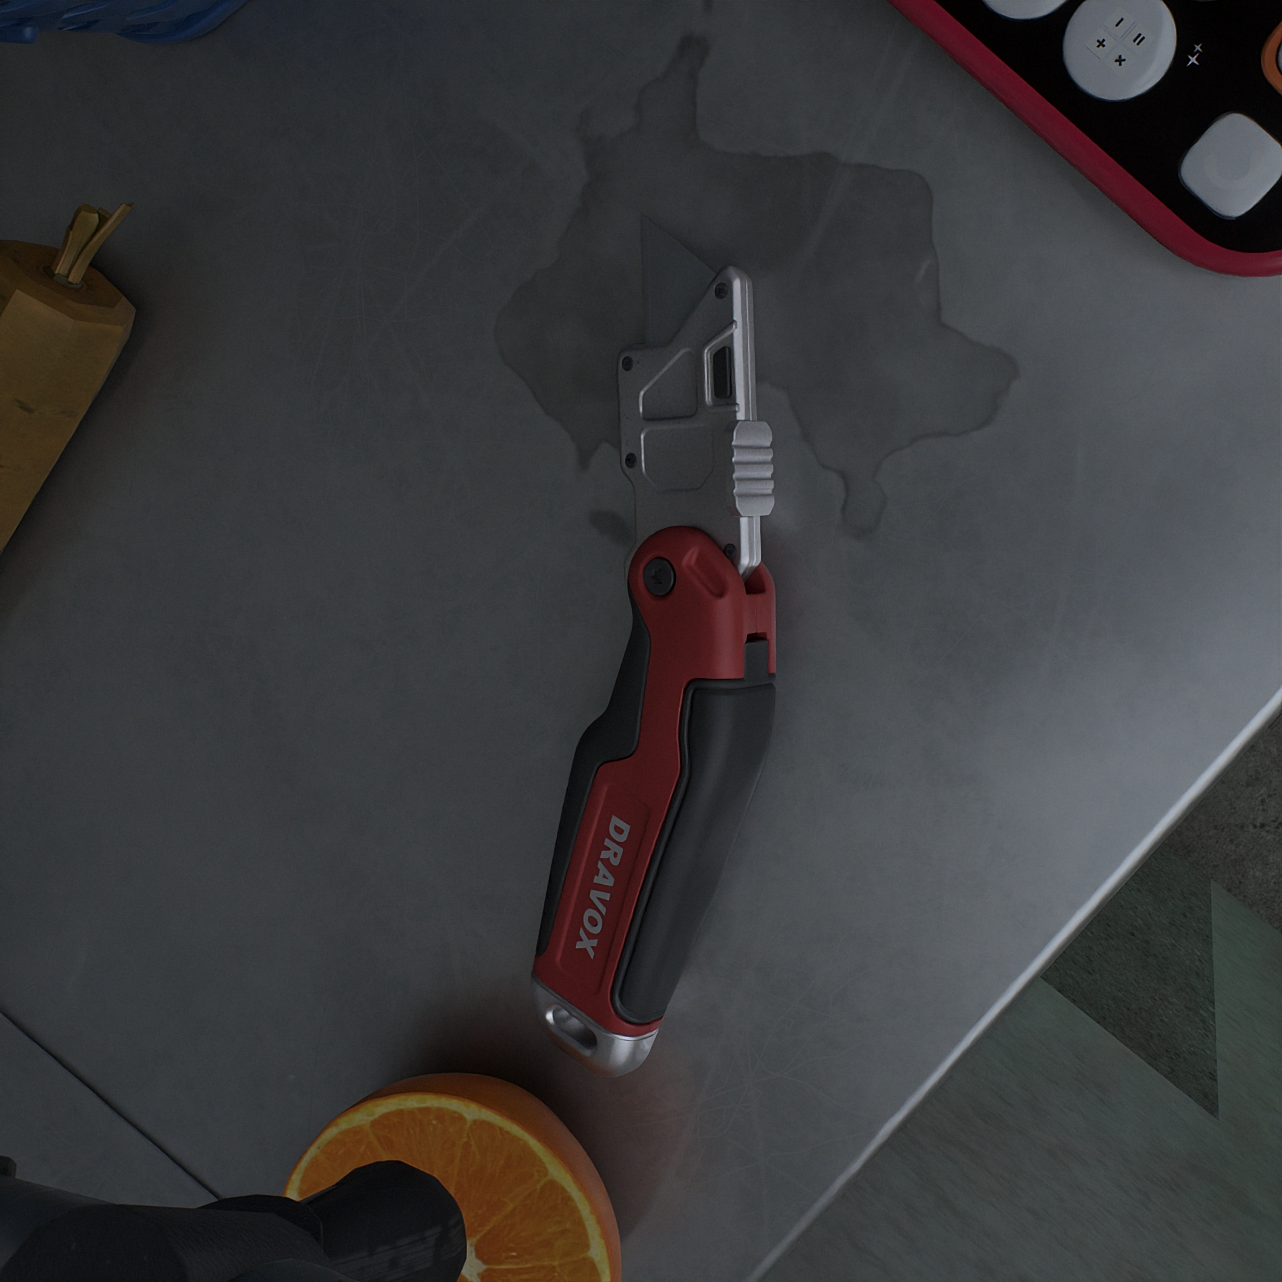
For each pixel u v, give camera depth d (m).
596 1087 0.400
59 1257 0.130
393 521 0.387
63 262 0.374
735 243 0.356
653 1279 0.406
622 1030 0.369
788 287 0.355
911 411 0.353
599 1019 0.371
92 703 0.415
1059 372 0.344
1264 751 1.191
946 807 0.367
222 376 0.391
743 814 0.361
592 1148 0.403
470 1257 0.380
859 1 0.341
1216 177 0.310
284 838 0.409
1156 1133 0.832
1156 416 0.341
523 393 0.373
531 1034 0.402
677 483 0.355
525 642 0.384
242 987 0.419
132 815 0.418
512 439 0.376
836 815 0.373
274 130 0.377
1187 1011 0.985
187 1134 0.431
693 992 0.389
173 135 0.383
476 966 0.402
